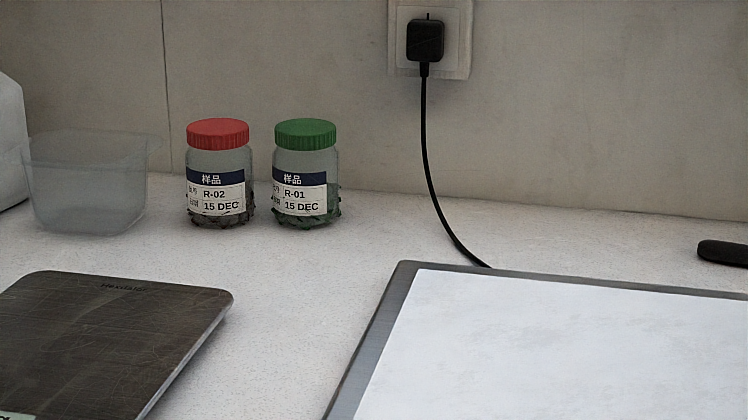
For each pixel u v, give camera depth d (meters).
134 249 0.969
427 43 0.995
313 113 1.114
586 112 1.048
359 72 1.086
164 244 0.981
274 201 1.027
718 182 1.044
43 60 1.164
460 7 1.000
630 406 0.678
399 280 0.860
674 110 1.027
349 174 1.131
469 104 1.072
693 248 0.982
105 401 0.682
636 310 0.810
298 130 0.998
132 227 1.020
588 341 0.761
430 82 1.073
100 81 1.158
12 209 1.064
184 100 1.143
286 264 0.940
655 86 1.023
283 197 1.009
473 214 1.061
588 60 1.029
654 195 1.063
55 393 0.691
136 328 0.779
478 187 1.103
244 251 0.967
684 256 0.964
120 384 0.703
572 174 1.075
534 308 0.811
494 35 1.040
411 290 0.840
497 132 1.076
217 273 0.920
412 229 1.021
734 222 1.046
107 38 1.137
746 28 0.984
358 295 0.880
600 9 1.008
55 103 1.181
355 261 0.947
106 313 0.802
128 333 0.771
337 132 1.116
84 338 0.763
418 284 0.851
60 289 0.841
